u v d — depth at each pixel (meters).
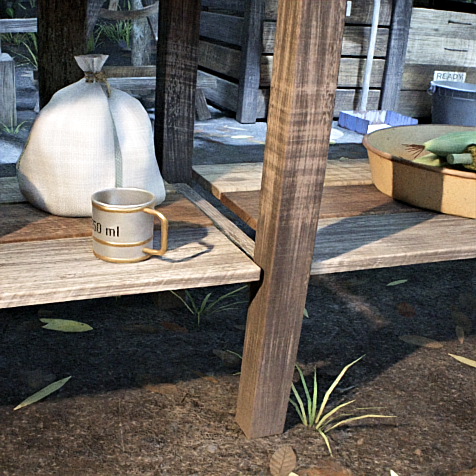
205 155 2.267
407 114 2.981
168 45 1.009
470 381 1.084
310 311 1.287
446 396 1.044
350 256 0.838
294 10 0.639
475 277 1.462
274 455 0.901
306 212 0.760
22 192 0.928
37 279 0.746
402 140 1.205
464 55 2.905
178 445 0.917
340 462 0.895
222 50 2.841
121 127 0.882
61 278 0.750
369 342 1.190
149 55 3.178
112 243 0.775
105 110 0.848
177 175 1.134
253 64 2.614
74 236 0.873
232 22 2.700
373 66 2.799
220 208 1.789
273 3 2.517
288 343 0.858
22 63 3.452
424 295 1.369
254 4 2.478
